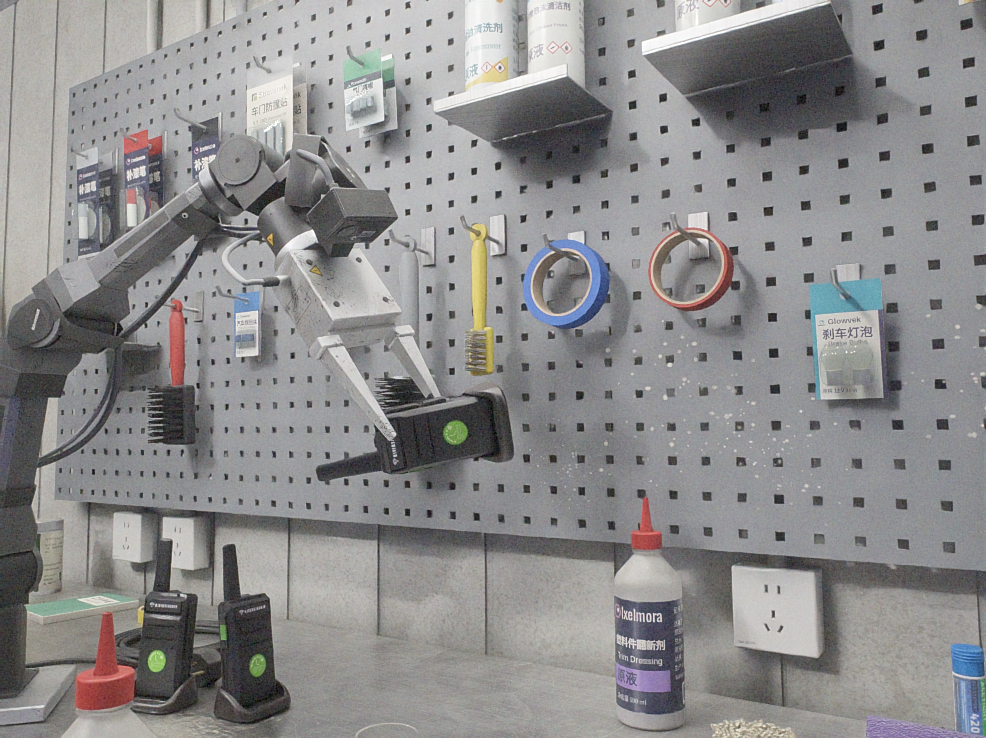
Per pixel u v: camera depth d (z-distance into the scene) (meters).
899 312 0.776
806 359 0.820
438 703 0.853
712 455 0.866
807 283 0.824
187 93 1.419
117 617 1.258
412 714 0.820
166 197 1.433
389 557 1.163
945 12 0.770
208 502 1.318
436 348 1.080
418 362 0.768
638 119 0.939
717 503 0.860
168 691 0.843
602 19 1.028
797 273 0.830
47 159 1.760
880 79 0.843
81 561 1.589
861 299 0.771
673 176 0.911
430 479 1.071
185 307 1.335
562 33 0.904
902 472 0.765
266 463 1.247
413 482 1.087
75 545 1.604
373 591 1.175
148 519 1.447
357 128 1.186
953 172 0.758
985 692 0.702
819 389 0.797
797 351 0.825
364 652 1.049
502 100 0.918
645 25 0.942
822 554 0.799
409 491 1.090
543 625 1.019
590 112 0.956
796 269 0.831
